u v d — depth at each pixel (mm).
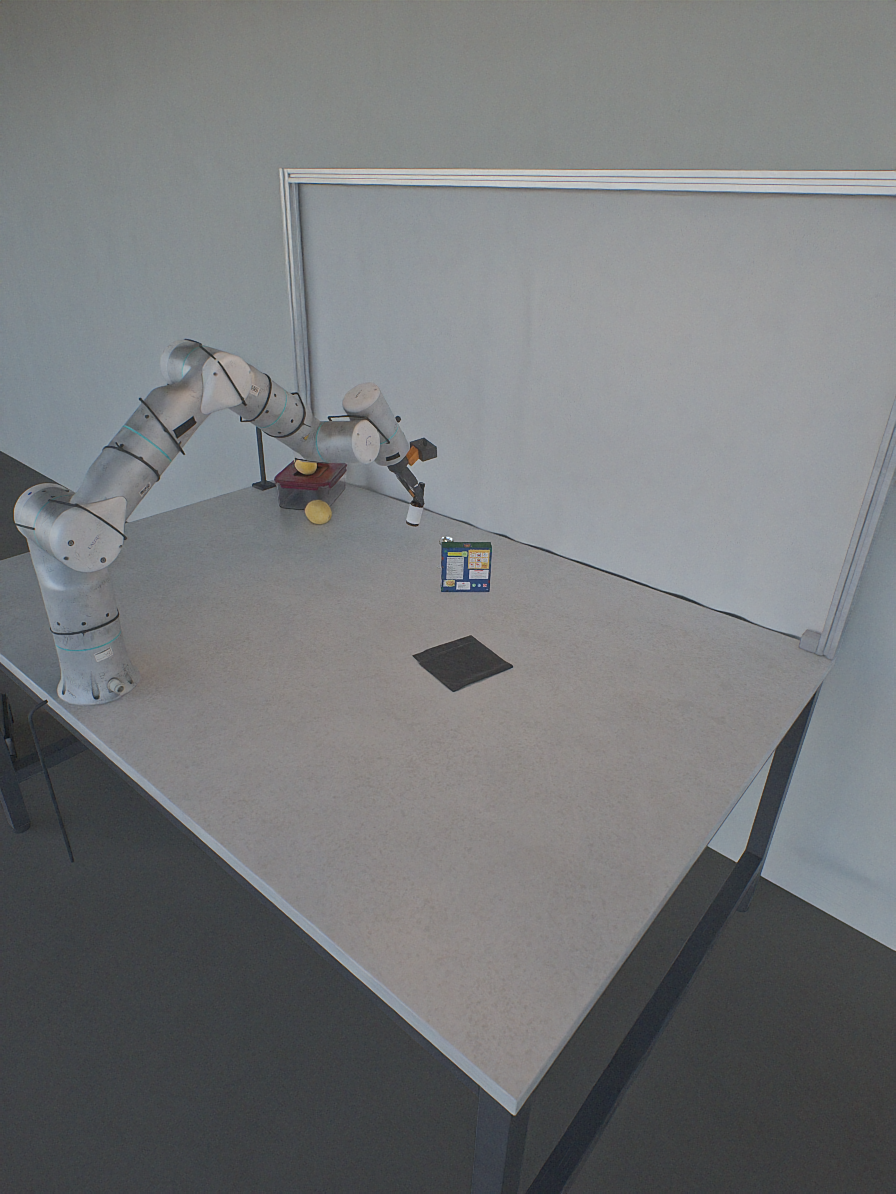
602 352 1879
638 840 1215
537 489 2159
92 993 1859
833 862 2061
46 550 1324
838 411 1574
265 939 2006
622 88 1742
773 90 1544
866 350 1504
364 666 1640
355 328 2412
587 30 1751
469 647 1714
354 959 1011
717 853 2318
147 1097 1650
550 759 1385
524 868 1157
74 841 2288
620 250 1760
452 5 1957
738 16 1541
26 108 3617
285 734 1427
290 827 1218
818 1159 1579
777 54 1519
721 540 1842
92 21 3026
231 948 1980
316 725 1454
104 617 1449
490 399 2147
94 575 1413
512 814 1258
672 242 1676
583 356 1913
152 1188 1500
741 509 1783
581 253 1824
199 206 2967
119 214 3381
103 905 2087
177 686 1555
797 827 2099
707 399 1750
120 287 3595
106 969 1917
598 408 1942
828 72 1473
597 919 1079
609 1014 1848
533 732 1453
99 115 3220
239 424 3306
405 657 1677
